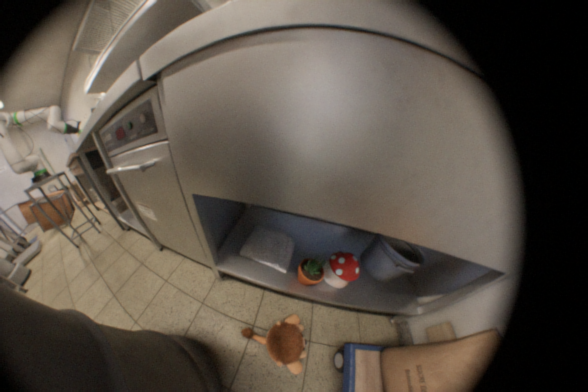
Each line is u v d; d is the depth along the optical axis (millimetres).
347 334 397
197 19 54
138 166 253
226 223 707
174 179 313
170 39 74
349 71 62
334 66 65
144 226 677
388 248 346
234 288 651
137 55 268
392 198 117
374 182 120
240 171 197
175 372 170
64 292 459
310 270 417
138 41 193
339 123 101
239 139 162
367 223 158
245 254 572
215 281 685
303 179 165
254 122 139
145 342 194
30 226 1013
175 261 788
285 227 752
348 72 63
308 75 81
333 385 248
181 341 352
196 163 216
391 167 98
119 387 60
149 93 168
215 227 589
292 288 457
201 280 687
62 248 787
